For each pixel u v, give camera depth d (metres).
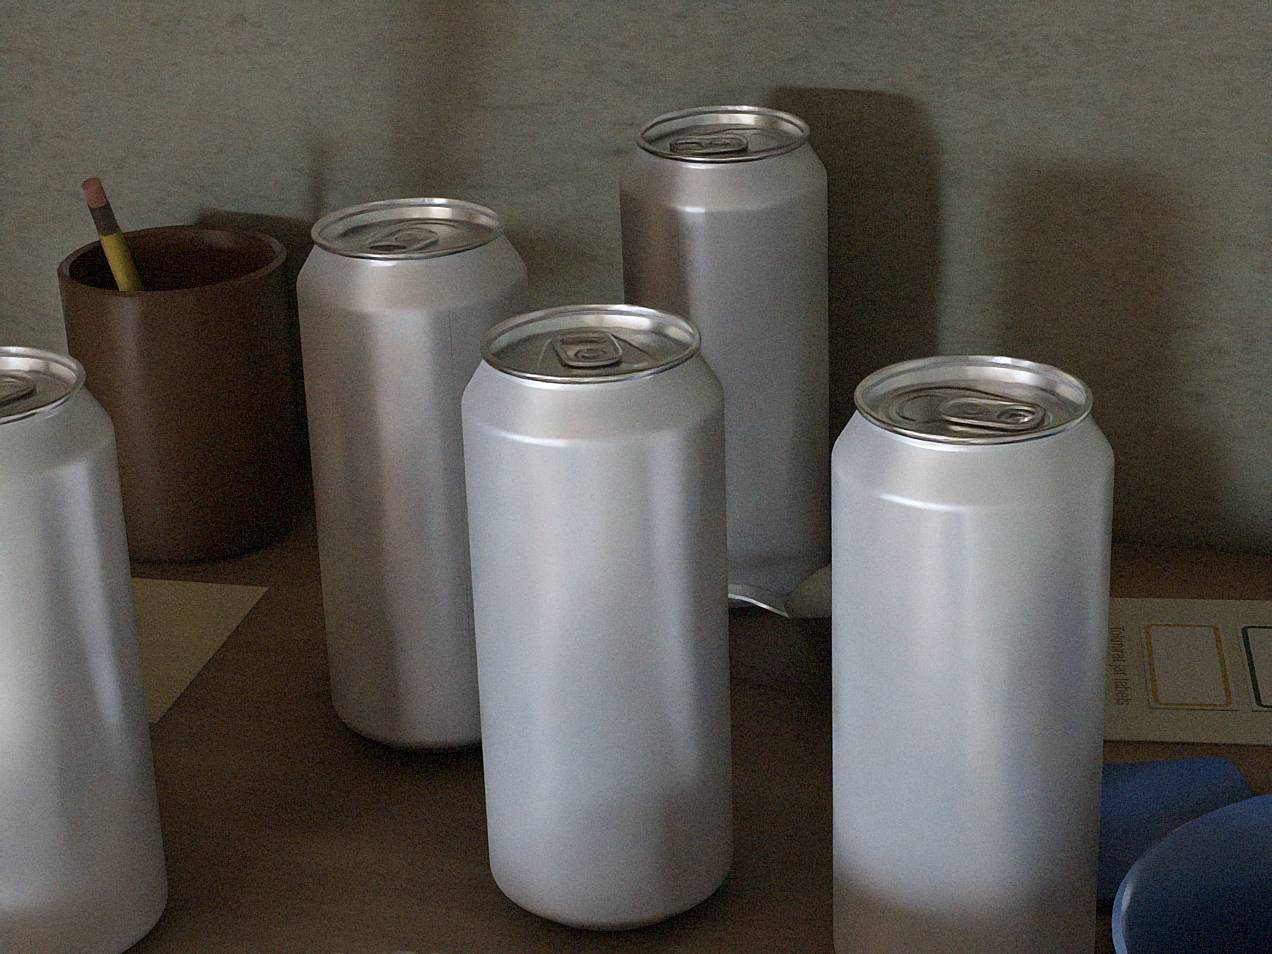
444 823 0.758
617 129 0.924
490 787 0.697
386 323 0.731
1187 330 0.892
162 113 0.974
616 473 0.641
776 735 0.801
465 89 0.935
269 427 0.927
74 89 0.980
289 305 0.936
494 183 0.946
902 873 0.634
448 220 0.773
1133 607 0.873
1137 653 0.841
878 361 0.929
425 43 0.933
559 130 0.931
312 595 0.904
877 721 0.623
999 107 0.882
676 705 0.671
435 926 0.707
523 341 0.675
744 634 0.865
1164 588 0.888
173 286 0.966
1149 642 0.847
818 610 0.843
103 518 0.650
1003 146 0.887
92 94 0.979
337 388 0.745
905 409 0.622
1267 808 0.637
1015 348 0.912
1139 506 0.921
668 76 0.911
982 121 0.885
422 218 0.775
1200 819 0.629
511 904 0.716
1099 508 0.607
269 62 0.953
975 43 0.876
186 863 0.741
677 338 0.674
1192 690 0.815
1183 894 0.624
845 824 0.646
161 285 0.965
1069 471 0.598
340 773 0.787
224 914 0.716
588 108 0.924
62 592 0.643
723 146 0.834
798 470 0.858
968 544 0.595
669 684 0.667
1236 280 0.881
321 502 0.770
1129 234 0.885
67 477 0.635
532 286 0.957
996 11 0.870
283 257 0.924
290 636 0.874
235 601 0.899
